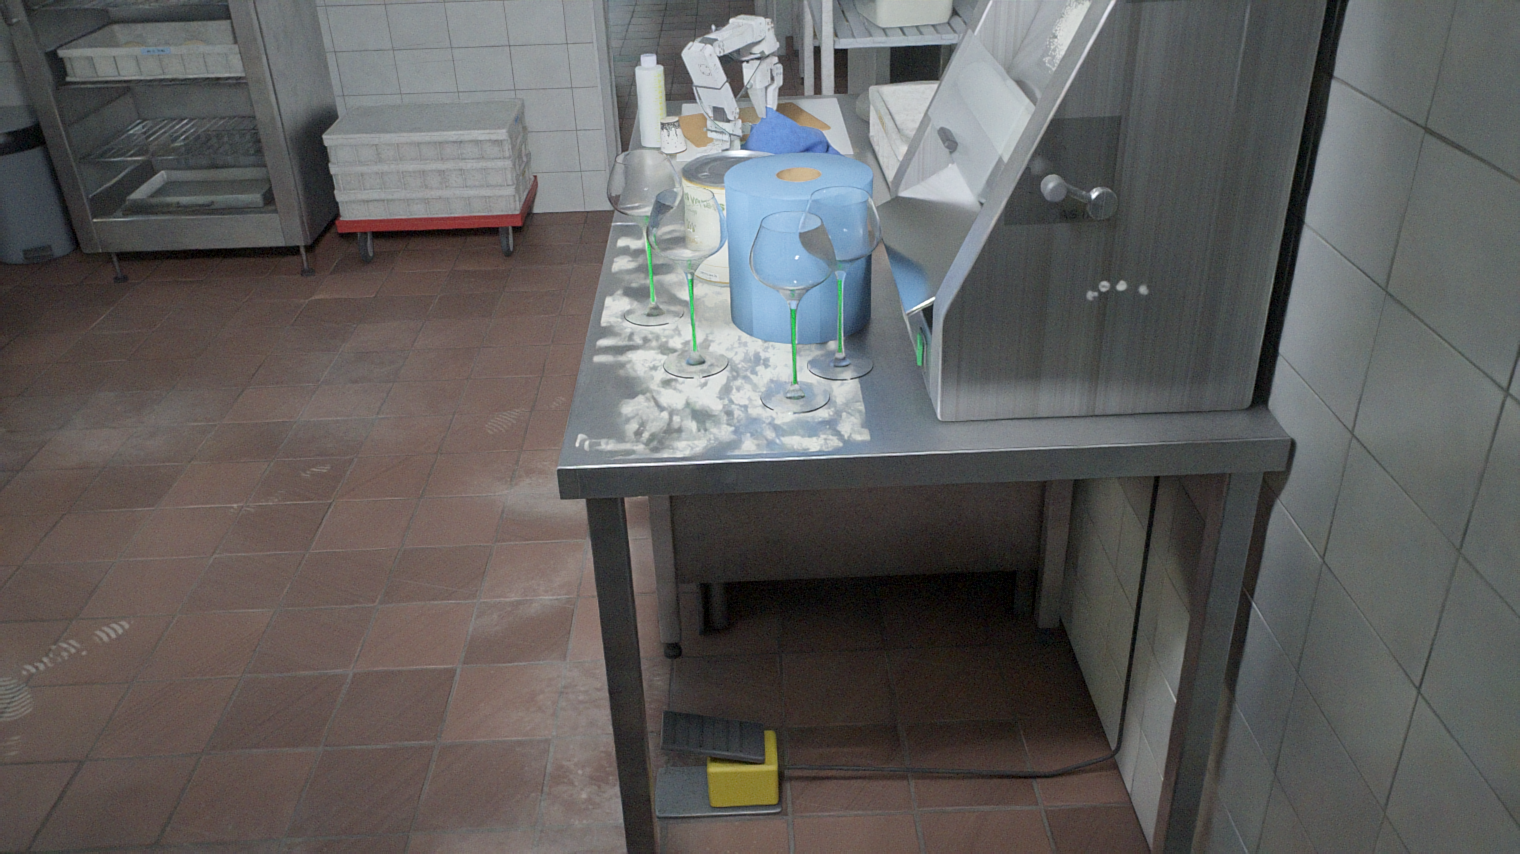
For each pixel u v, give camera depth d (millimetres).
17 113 4221
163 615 2570
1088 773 2094
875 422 1413
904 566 2368
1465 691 1062
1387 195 1154
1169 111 1239
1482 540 1028
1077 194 1264
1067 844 1964
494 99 4377
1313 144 1298
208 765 2184
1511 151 971
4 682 2402
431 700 2309
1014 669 2328
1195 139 1254
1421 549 1121
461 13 4310
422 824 2046
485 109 4286
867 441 1376
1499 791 1021
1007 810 2030
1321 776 1341
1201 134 1251
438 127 4104
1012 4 1585
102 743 2244
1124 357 1371
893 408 1440
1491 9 990
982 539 2342
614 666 1505
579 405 1473
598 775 2129
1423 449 1110
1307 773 1374
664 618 2335
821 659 2372
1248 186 1279
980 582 2566
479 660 2405
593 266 4178
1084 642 2283
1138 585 1946
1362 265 1205
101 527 2868
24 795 2140
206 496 2969
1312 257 1309
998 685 2292
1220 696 1621
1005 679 2307
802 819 2026
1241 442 1352
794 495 2285
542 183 4610
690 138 2406
